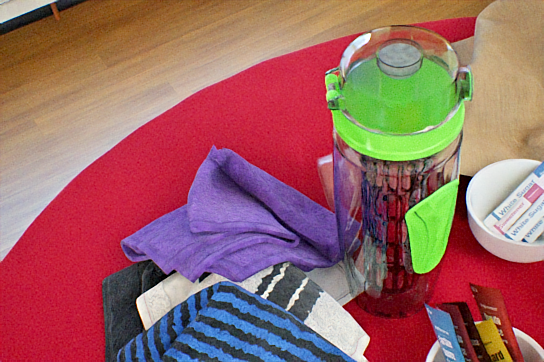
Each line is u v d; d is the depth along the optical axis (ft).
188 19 7.339
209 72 6.813
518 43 2.772
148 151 2.743
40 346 2.269
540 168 2.288
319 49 3.012
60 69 7.042
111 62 7.035
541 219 2.246
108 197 2.621
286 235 2.230
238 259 2.095
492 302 1.903
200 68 6.860
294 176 2.599
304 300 2.100
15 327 2.320
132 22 7.394
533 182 2.288
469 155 2.430
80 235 2.526
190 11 7.417
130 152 2.748
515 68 2.716
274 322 1.943
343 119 1.688
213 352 1.903
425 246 1.903
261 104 2.842
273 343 1.933
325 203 2.509
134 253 2.364
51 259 2.473
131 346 2.062
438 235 1.893
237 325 1.909
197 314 1.934
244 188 2.392
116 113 6.586
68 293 2.382
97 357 2.227
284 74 2.936
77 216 2.580
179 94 6.664
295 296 2.101
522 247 2.132
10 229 5.863
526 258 2.179
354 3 7.249
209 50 7.010
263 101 2.852
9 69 7.114
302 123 2.758
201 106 2.867
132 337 2.206
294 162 2.640
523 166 2.326
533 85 2.666
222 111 2.839
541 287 2.230
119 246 2.481
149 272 2.239
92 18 7.499
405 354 2.139
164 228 2.300
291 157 2.657
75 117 6.604
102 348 2.245
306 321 2.063
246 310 1.921
